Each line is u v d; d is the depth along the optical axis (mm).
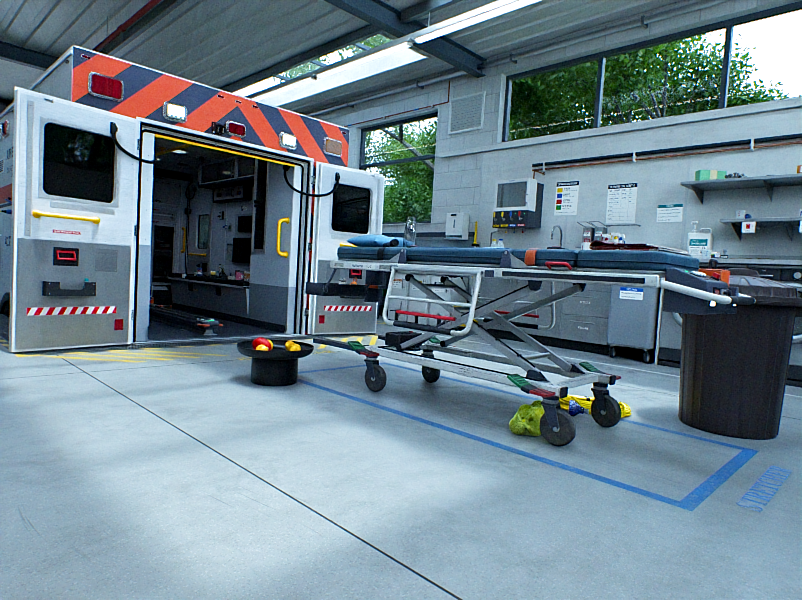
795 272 3895
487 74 6577
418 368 3714
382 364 3786
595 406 2507
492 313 2824
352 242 3163
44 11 6045
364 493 1584
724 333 2433
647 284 1869
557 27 5677
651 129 5187
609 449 2149
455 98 6904
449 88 6963
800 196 4357
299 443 1995
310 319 5155
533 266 2205
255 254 5557
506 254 2289
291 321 5155
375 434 2161
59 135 3868
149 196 4130
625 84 9309
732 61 15255
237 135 4500
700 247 4647
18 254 3334
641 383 3656
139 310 4146
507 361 2847
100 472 1621
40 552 1172
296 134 4938
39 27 6441
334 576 1149
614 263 1976
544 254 2180
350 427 2235
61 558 1154
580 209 5700
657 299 4591
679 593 1163
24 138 3311
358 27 5923
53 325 3525
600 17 5375
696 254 4668
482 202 6608
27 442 1836
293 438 2049
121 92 3833
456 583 1150
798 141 4333
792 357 3908
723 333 2438
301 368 3458
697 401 2542
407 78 7390
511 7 4557
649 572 1241
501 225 6014
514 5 4525
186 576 1116
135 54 7113
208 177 7032
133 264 4012
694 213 4915
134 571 1123
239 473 1678
